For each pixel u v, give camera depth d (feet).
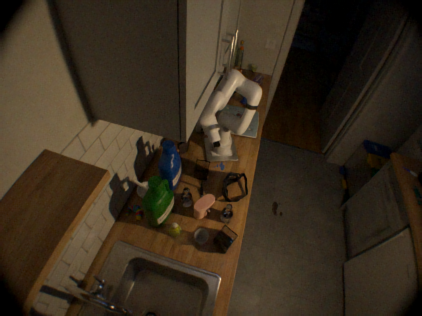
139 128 2.169
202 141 4.639
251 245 6.284
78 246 2.500
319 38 17.450
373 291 4.396
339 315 5.192
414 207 4.050
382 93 6.113
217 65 2.633
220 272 3.029
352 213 6.440
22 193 1.444
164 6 1.257
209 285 2.899
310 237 6.596
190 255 3.140
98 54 1.637
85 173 1.619
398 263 3.955
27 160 1.574
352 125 7.200
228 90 3.189
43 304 1.990
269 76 6.729
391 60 5.474
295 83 12.542
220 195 3.835
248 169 4.273
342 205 7.173
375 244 5.026
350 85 7.758
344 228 6.883
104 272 2.844
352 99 7.269
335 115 8.552
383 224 4.936
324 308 5.303
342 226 6.925
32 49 1.349
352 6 14.909
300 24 18.608
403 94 5.901
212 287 2.885
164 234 3.299
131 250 3.085
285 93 11.707
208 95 2.589
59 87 1.709
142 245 3.157
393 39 5.276
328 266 6.048
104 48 1.583
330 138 8.452
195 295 3.273
